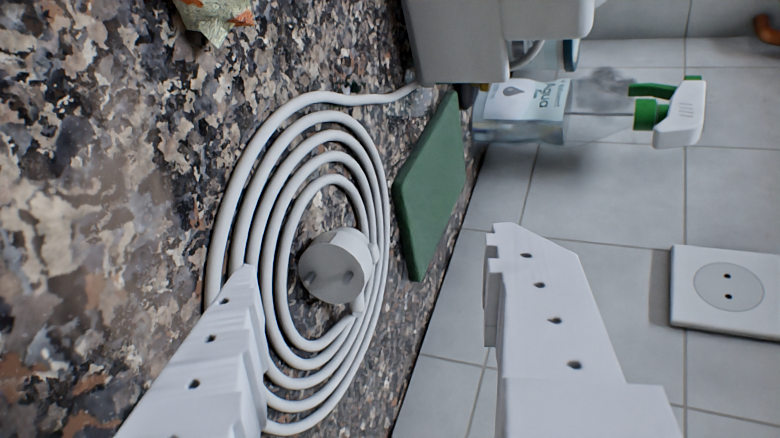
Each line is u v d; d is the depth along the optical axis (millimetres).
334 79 309
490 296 103
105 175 177
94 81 171
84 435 180
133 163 187
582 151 623
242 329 91
